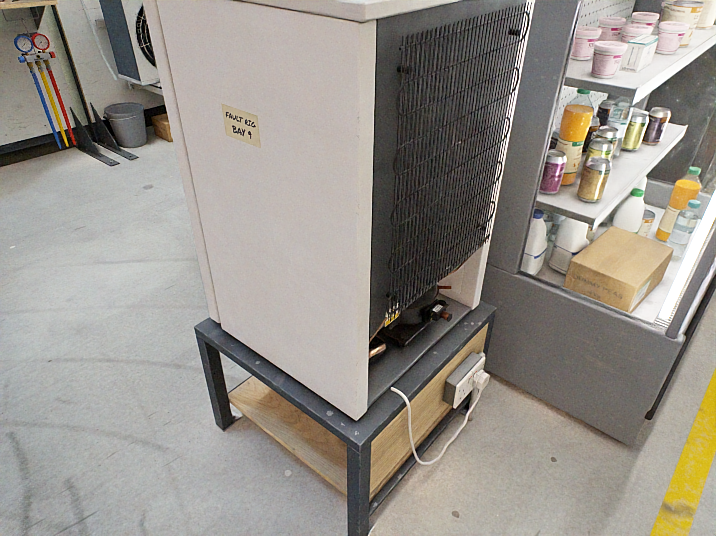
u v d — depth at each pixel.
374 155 0.833
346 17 0.701
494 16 0.958
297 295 1.089
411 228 0.966
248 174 1.010
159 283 2.297
